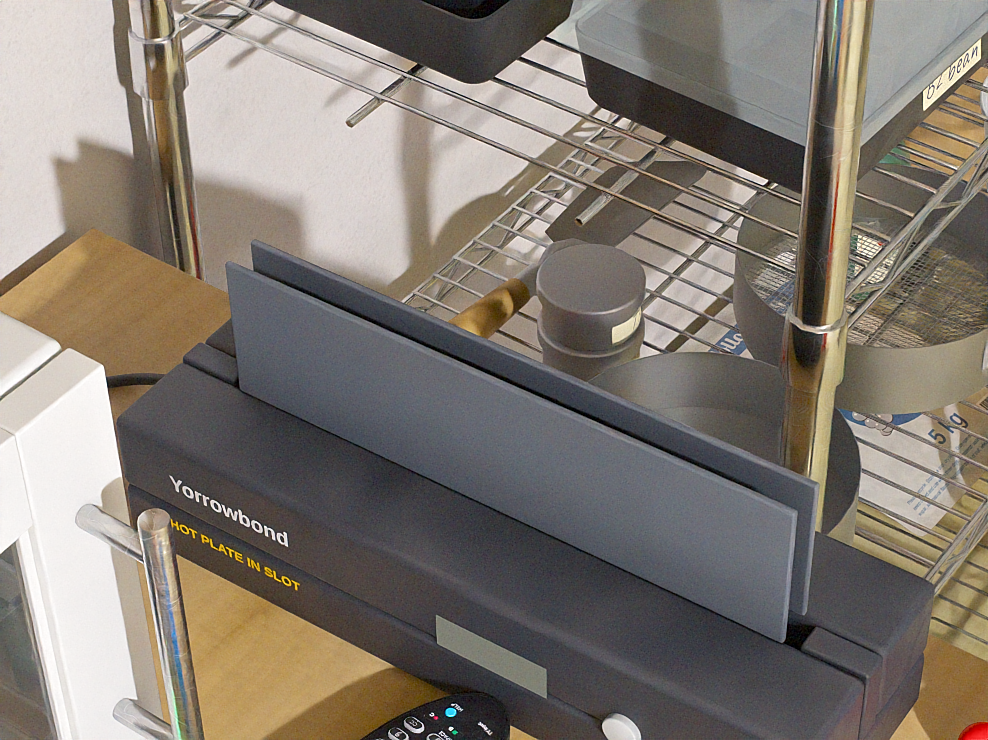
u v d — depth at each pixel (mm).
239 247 1578
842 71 1057
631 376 1589
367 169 1670
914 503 2030
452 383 1071
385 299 1097
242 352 1151
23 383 859
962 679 1138
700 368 1594
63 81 1366
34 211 1390
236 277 1119
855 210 1742
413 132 1701
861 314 1211
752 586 1032
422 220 1759
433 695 1137
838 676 1030
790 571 1014
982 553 2227
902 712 1102
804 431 1202
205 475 1140
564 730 1089
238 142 1531
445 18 1282
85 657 930
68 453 869
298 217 1622
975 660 1146
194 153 1497
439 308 1832
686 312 2220
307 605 1155
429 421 1097
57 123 1376
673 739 1045
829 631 1052
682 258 2166
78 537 895
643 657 1040
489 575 1078
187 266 1459
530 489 1083
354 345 1097
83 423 869
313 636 1166
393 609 1113
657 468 1023
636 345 1616
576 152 1838
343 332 1096
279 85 1544
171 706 922
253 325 1133
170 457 1149
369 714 1129
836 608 1059
